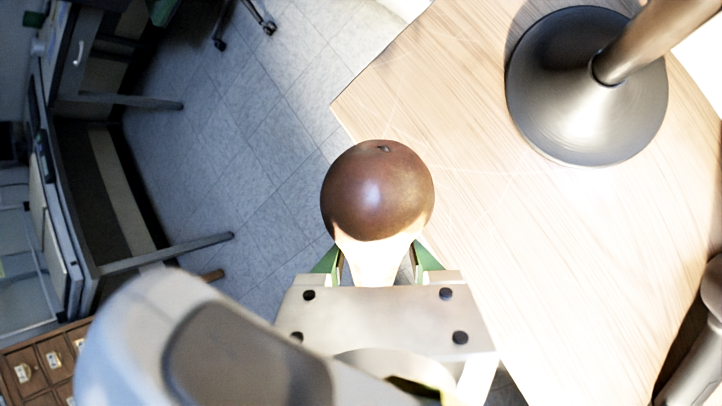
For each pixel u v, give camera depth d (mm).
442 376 83
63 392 745
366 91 240
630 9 136
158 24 921
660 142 143
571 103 151
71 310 1013
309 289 126
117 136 1998
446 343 94
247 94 1317
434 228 231
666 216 147
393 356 84
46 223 930
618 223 165
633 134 146
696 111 126
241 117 1357
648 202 153
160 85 1678
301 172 1233
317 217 1229
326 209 153
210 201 1570
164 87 1657
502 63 186
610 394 175
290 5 1129
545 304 196
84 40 865
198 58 1459
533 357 205
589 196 173
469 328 98
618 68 103
